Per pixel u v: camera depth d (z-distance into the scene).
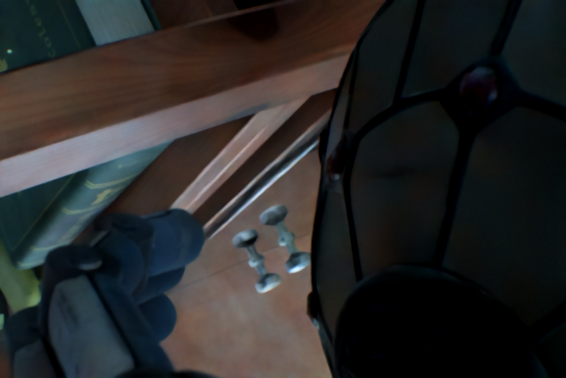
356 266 0.178
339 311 0.180
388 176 0.173
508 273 0.144
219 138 0.422
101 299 0.118
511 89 0.147
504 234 0.145
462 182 0.154
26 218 0.577
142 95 0.310
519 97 0.146
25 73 0.297
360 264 0.178
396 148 0.172
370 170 0.180
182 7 0.410
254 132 0.415
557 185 0.139
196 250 0.152
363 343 0.166
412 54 0.178
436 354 0.149
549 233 0.139
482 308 0.143
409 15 0.188
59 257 0.129
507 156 0.147
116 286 0.123
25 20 0.472
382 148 0.177
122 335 0.111
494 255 0.146
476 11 0.165
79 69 0.305
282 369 1.332
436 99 0.163
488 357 0.142
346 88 0.218
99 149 0.324
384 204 0.172
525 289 0.141
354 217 0.184
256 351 1.328
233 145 0.420
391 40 0.192
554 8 0.149
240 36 0.335
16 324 0.144
